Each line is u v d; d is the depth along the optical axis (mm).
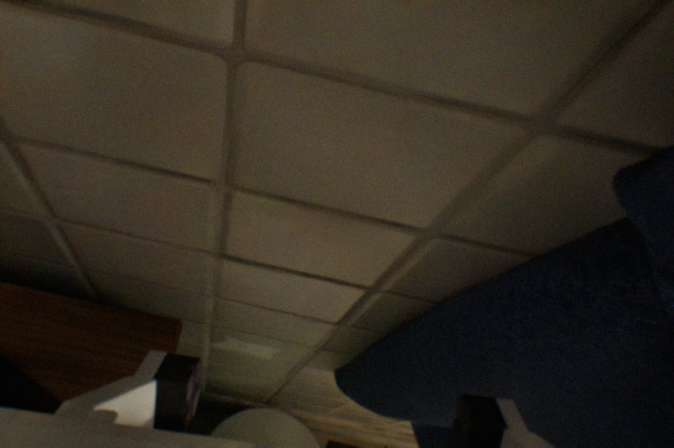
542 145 222
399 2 172
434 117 218
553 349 280
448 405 405
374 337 520
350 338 539
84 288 545
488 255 321
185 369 166
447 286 374
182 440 124
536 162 233
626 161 222
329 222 318
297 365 700
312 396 905
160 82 229
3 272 544
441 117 217
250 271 416
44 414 127
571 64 182
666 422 273
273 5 181
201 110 241
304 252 365
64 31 211
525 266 284
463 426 164
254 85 220
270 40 196
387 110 219
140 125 261
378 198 283
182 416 162
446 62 191
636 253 216
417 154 243
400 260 349
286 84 216
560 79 189
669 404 261
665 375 247
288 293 447
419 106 214
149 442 121
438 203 277
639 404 275
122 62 221
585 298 244
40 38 217
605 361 263
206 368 840
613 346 251
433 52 188
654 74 180
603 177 234
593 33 169
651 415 276
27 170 326
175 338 497
